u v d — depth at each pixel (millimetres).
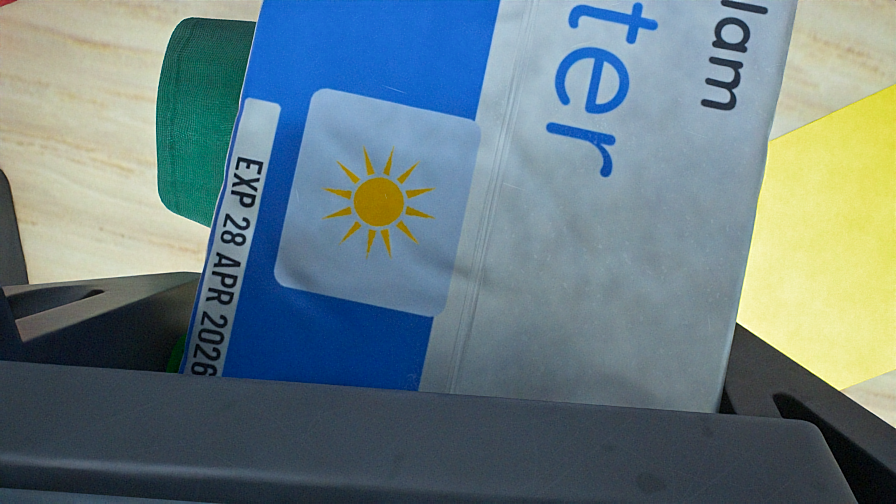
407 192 78
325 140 78
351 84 79
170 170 209
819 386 83
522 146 79
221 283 77
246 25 202
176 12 359
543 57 80
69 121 377
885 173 358
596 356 79
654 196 79
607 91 80
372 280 78
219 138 199
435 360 78
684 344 79
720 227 79
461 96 79
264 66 79
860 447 75
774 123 355
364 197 78
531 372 78
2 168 387
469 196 79
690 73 80
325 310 78
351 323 78
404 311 78
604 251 79
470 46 79
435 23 79
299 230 78
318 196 78
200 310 77
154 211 388
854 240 368
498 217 79
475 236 79
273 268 78
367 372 78
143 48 365
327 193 78
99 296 74
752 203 80
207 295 77
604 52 80
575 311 79
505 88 79
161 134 207
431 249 78
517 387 78
